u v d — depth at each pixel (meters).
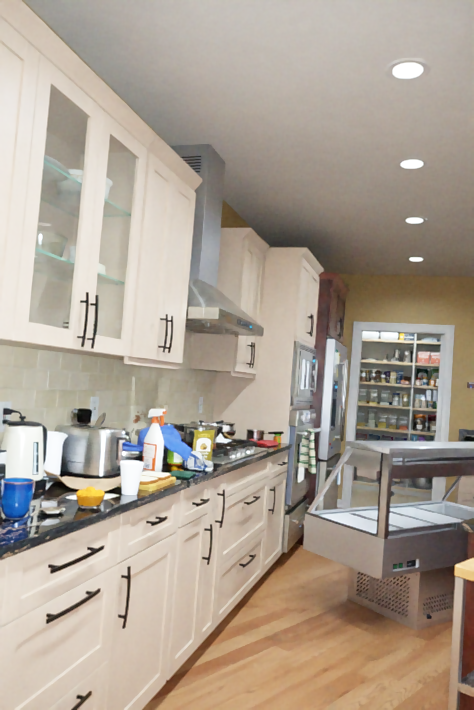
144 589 2.149
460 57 2.402
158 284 2.766
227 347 3.984
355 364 6.891
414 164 3.535
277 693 2.576
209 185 3.495
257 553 3.686
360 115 2.971
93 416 2.875
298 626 3.319
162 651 2.319
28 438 1.992
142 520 2.101
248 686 2.617
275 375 4.424
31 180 1.839
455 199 4.107
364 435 8.299
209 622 2.874
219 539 2.920
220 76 2.695
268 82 2.716
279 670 2.787
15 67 1.753
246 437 4.336
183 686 2.575
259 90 2.796
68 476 2.307
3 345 2.242
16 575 1.435
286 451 4.282
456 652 1.599
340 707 2.501
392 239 5.287
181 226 2.982
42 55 1.855
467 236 5.007
